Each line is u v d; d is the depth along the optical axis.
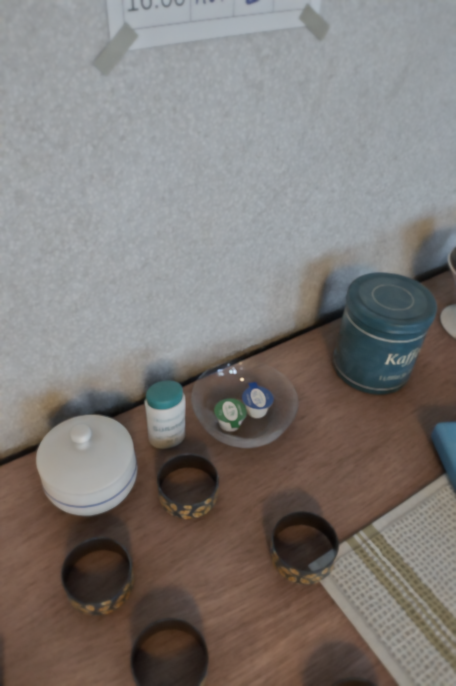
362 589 0.490
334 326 0.773
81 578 0.491
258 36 0.462
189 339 0.659
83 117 0.421
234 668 0.440
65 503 0.497
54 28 0.369
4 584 0.483
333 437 0.625
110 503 0.507
